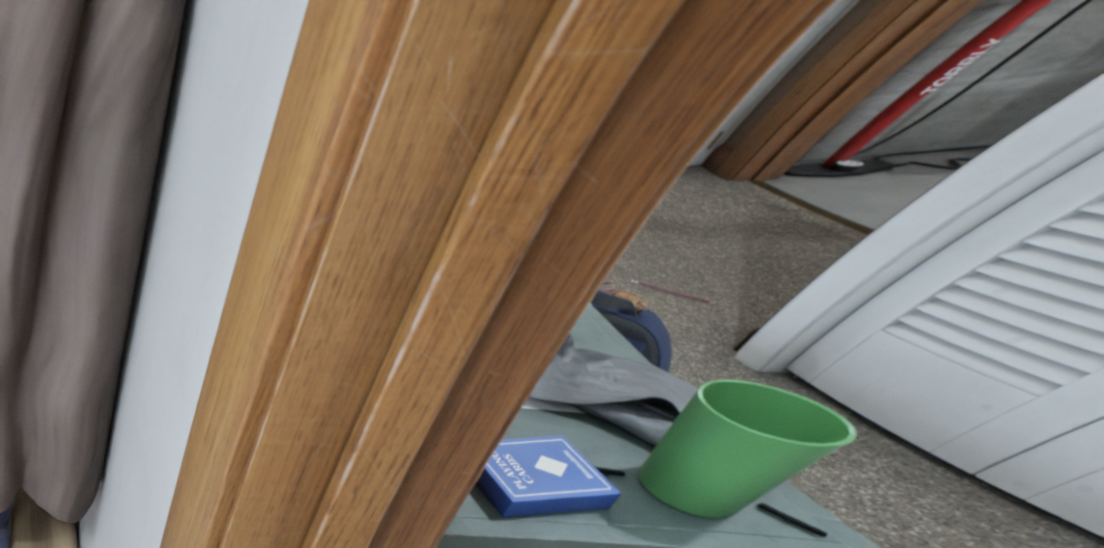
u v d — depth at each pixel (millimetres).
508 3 295
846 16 2995
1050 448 1969
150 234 732
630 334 1712
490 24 299
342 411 418
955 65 3050
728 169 3192
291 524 475
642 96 319
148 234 741
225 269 500
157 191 710
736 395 690
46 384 801
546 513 683
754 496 676
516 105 308
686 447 676
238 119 488
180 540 530
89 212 665
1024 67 3178
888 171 3224
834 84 3002
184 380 589
